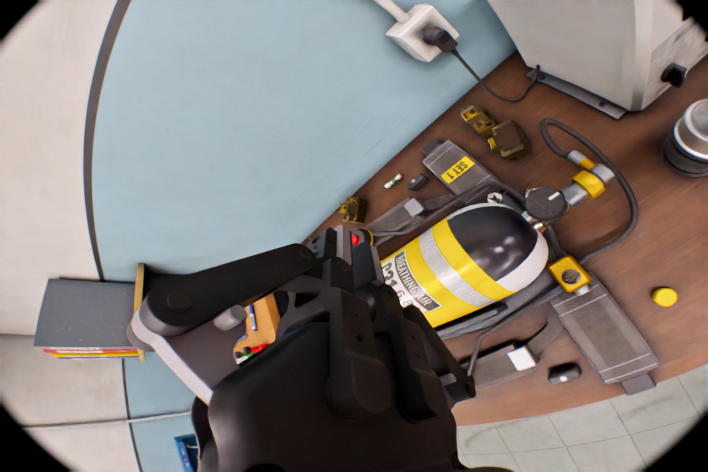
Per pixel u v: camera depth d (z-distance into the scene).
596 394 0.235
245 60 0.321
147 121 0.344
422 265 0.304
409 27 0.304
